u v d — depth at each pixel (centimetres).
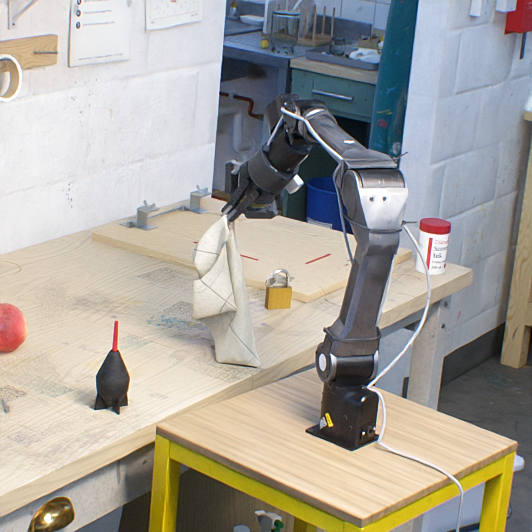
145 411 253.7
